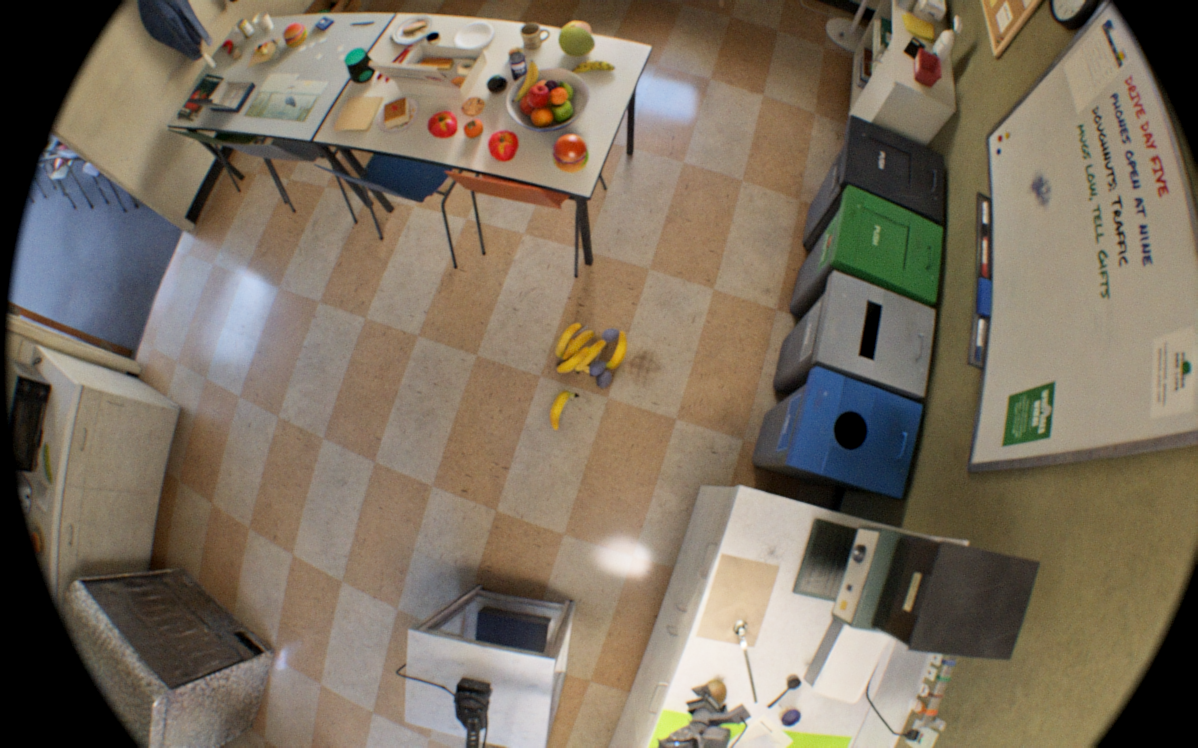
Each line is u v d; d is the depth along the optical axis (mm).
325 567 2183
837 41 2790
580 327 2353
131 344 2411
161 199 2211
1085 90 896
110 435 1717
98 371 1894
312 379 2368
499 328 2416
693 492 2269
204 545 2179
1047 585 798
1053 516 862
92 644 1148
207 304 2456
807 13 2860
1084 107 909
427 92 1823
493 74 1860
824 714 1242
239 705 1759
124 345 2411
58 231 2632
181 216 2419
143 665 1229
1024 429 1059
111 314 2457
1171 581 457
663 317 2425
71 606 1175
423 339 2407
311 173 2610
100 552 1645
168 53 1791
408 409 2341
